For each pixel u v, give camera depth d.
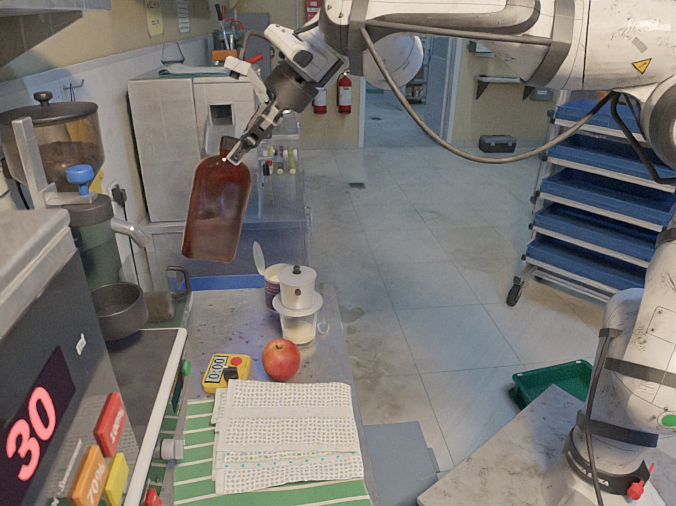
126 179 1.434
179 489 0.590
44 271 0.230
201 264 1.600
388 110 7.732
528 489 0.774
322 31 0.544
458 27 0.478
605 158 1.965
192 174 1.459
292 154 2.184
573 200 2.131
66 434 0.235
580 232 2.147
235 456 0.628
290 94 0.661
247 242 1.580
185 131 1.393
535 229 2.300
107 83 1.281
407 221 3.522
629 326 0.596
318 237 3.253
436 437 1.705
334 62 0.647
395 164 4.874
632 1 0.439
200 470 0.618
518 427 0.901
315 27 0.597
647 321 0.536
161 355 0.690
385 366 2.061
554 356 2.119
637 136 1.826
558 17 0.457
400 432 1.266
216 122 1.414
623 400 0.541
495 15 0.461
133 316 0.634
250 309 0.972
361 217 3.581
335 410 0.699
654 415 0.501
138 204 1.549
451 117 5.363
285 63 0.655
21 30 0.691
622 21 0.437
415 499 1.080
